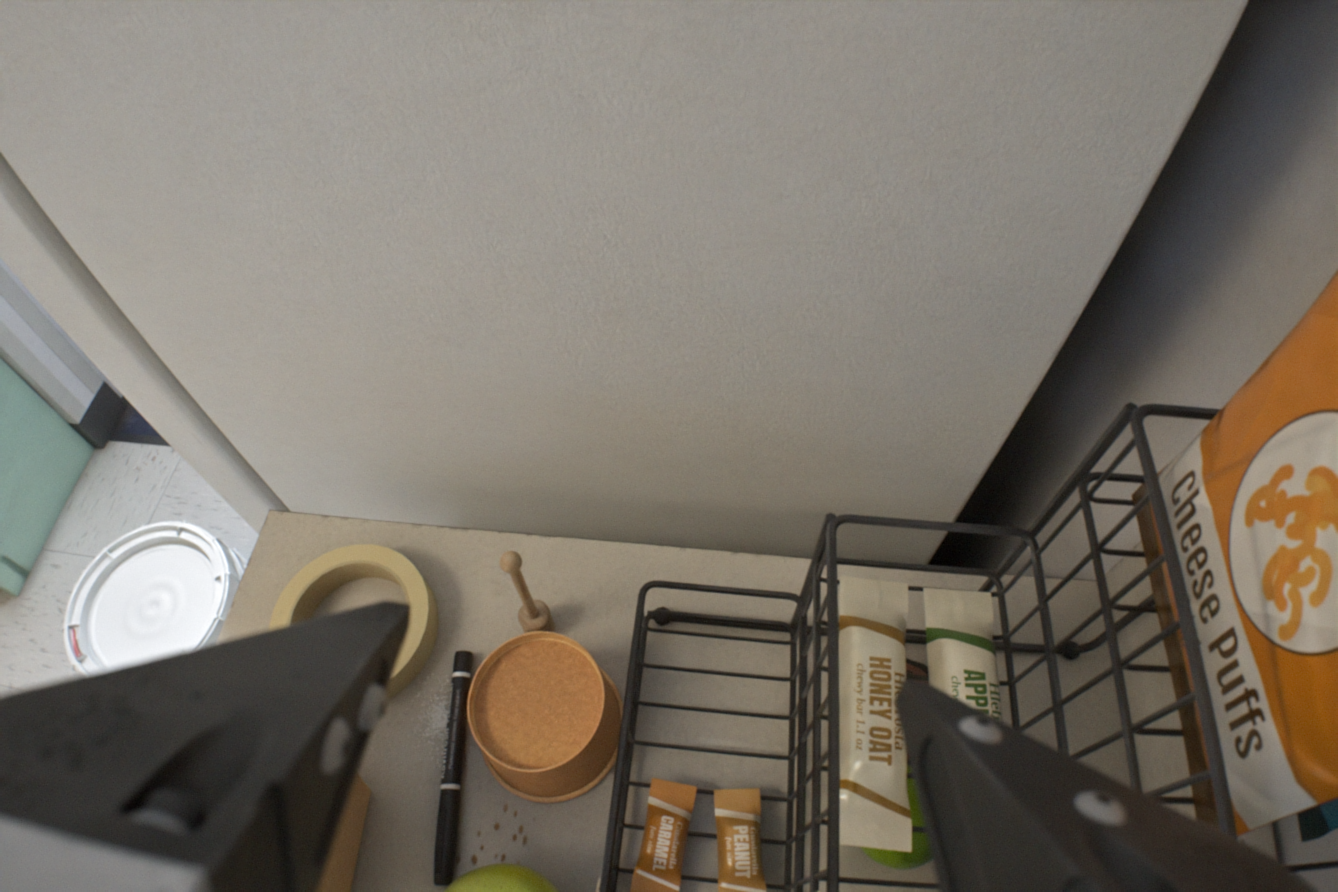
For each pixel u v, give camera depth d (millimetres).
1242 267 397
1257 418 207
